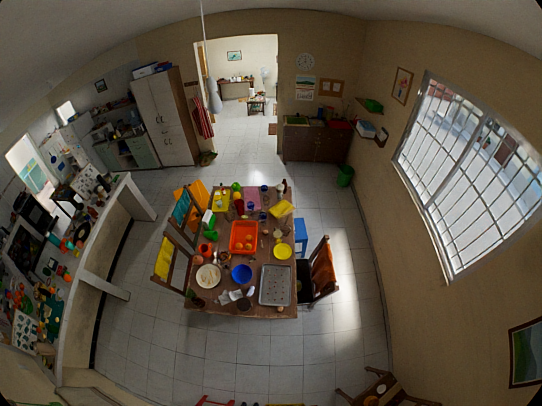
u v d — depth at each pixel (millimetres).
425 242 1148
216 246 1394
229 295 1102
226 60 4573
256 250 1373
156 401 862
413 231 1325
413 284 1206
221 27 1736
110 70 1914
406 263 1367
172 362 1234
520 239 296
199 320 1590
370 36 1575
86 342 996
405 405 600
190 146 2936
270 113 4688
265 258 1328
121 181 1699
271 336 1504
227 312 1061
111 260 1851
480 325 403
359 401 709
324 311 1653
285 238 1437
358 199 2569
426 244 1132
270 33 1827
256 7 1486
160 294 1742
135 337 1342
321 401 986
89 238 1194
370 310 1596
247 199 1702
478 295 511
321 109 2589
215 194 1631
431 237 1085
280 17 1640
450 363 477
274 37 4022
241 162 3267
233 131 4051
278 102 2651
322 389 1081
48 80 918
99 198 1532
